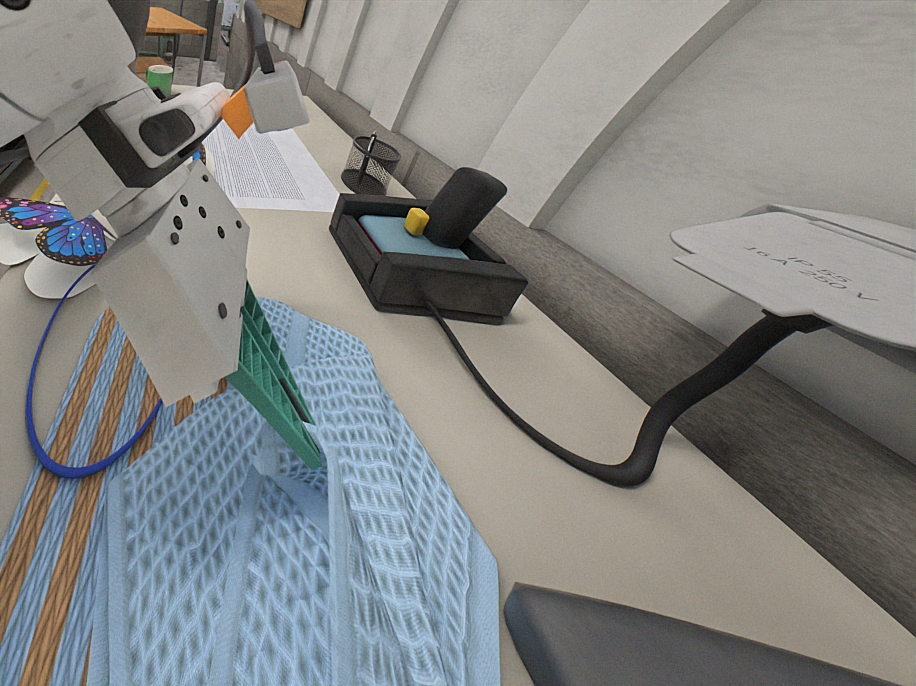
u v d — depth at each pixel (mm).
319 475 195
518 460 290
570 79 411
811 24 322
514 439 301
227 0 7952
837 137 311
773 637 267
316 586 196
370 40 801
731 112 341
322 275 392
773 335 276
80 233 376
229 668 186
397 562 222
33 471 238
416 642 208
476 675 216
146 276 146
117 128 153
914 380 299
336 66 914
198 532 217
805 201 318
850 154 308
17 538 220
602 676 211
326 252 425
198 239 173
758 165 331
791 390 326
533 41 465
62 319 313
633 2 378
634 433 332
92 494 232
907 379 300
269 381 179
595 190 405
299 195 528
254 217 464
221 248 186
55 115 153
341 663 158
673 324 353
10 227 397
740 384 332
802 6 326
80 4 94
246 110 160
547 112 427
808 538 323
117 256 150
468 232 383
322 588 195
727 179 341
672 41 355
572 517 275
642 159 378
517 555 253
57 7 90
